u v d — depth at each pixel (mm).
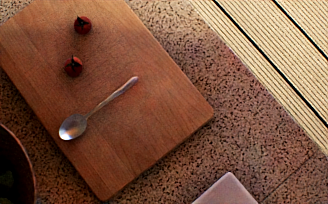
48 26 989
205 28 1014
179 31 1012
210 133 972
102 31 988
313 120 1902
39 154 961
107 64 975
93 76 970
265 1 1995
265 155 965
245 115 980
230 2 1994
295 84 1931
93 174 933
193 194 949
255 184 954
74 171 956
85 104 959
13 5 1021
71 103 959
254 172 958
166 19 1017
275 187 953
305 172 959
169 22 1016
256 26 1974
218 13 1983
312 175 958
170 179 954
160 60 977
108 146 943
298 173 958
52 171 955
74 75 955
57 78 968
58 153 962
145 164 937
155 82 968
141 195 948
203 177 956
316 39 1966
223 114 980
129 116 955
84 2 1000
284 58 1949
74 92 963
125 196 947
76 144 944
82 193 948
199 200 873
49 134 969
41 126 972
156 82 968
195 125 953
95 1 1000
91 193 948
